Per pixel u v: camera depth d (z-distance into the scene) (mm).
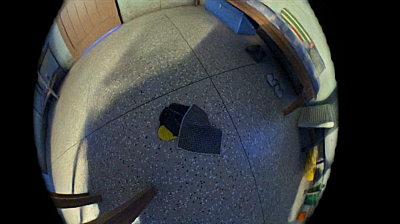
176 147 408
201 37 708
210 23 837
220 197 341
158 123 450
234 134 444
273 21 306
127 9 764
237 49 691
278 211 245
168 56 605
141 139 420
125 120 446
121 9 712
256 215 279
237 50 685
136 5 788
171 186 358
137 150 401
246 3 423
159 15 898
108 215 84
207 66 585
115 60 605
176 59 596
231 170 385
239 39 768
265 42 878
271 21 321
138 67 569
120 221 93
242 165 391
